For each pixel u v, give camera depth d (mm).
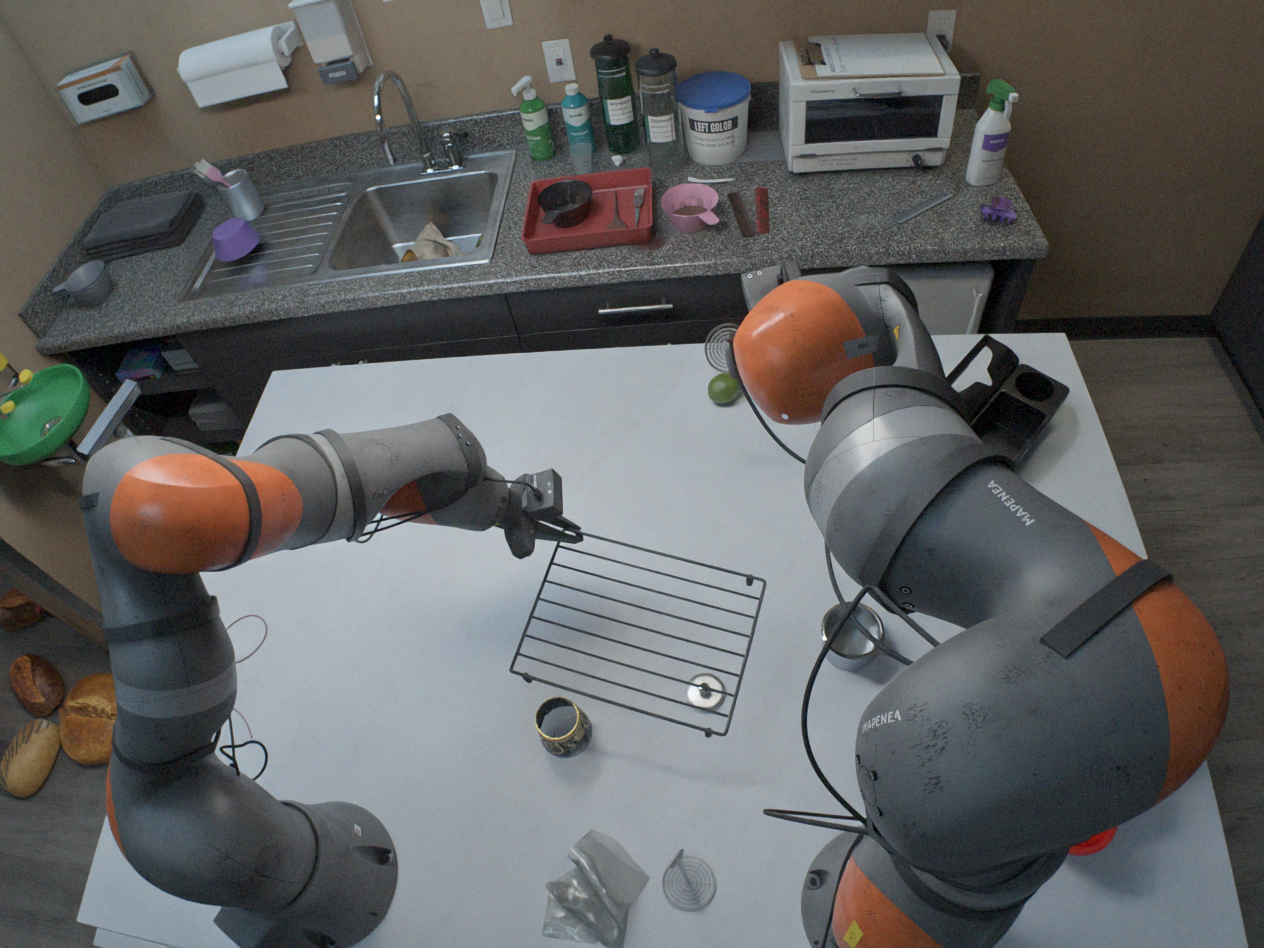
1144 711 347
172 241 2006
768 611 1316
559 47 1818
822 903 966
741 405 1591
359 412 1731
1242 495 2112
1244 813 1610
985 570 456
